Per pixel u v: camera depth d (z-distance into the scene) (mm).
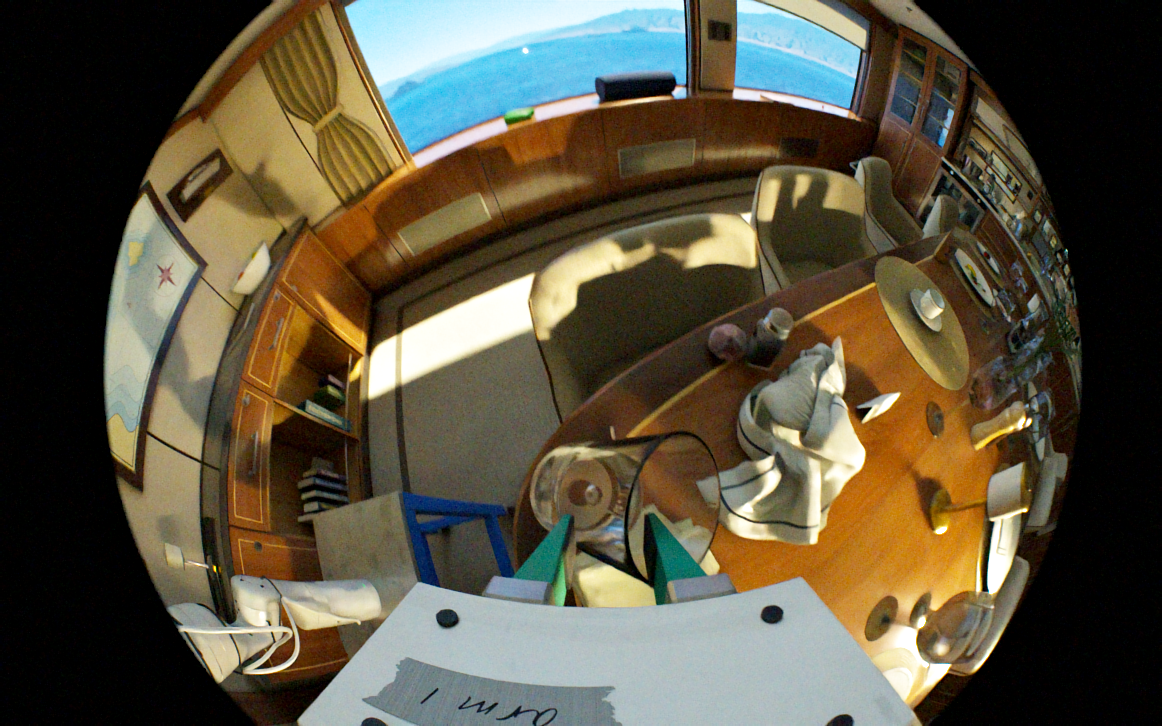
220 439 386
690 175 1723
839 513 294
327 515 472
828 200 615
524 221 1722
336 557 425
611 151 1444
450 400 1307
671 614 59
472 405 1281
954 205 559
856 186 541
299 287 915
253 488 460
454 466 1164
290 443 915
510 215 1619
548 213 1732
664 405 403
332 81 547
